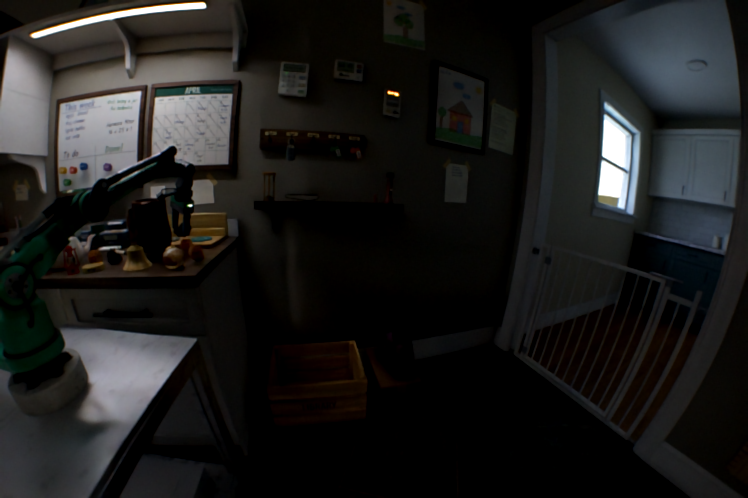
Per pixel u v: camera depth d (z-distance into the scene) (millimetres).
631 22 908
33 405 154
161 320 530
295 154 981
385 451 852
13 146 367
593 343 1606
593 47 1341
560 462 734
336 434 915
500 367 1399
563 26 920
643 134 1910
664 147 1890
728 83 841
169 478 407
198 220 867
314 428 931
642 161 1997
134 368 335
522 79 1234
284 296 1123
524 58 1201
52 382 191
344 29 882
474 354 1539
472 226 1369
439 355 1525
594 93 1481
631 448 700
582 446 784
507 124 1276
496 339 1639
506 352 1555
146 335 437
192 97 760
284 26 800
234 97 817
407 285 1326
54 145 549
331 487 681
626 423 842
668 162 1880
